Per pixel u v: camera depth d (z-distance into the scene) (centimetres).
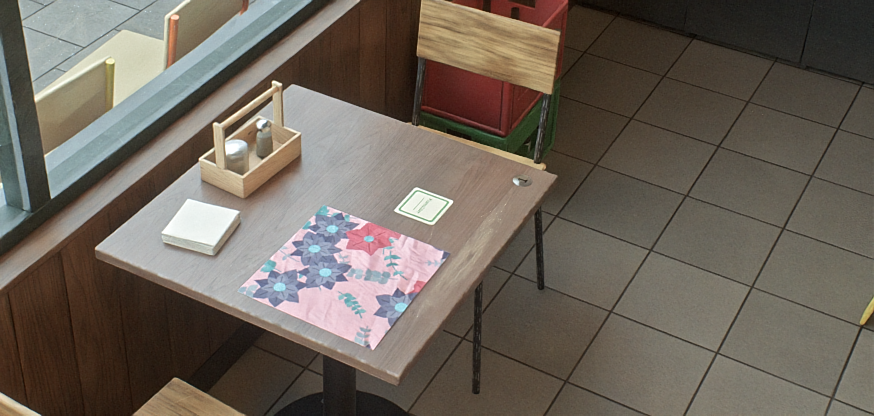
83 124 314.8
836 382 352.1
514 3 411.2
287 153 292.7
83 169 281.5
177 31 330.7
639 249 392.1
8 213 269.1
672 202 410.9
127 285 293.9
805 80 470.3
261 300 258.6
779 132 443.8
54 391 282.2
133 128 294.1
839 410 344.2
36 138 263.1
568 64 473.4
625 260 387.8
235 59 318.6
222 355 341.4
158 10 493.0
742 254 392.2
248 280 263.0
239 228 276.1
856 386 351.3
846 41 461.2
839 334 366.7
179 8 331.2
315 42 335.9
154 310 306.9
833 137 442.6
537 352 355.9
